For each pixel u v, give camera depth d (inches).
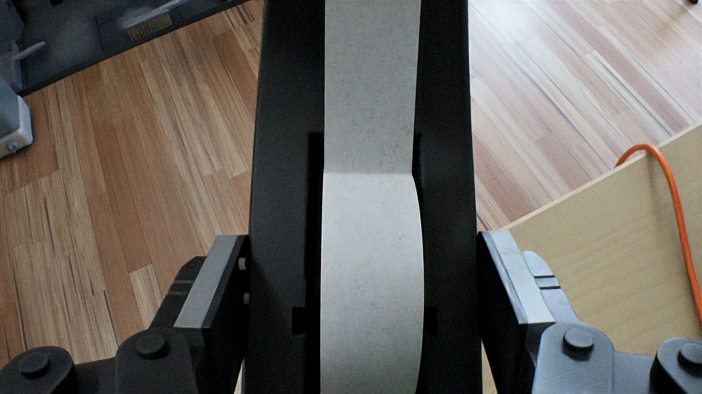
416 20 4.18
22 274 53.31
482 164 55.46
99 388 3.25
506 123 57.92
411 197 4.29
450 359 4.59
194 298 3.91
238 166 57.99
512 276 4.06
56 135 62.97
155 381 3.06
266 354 4.56
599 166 54.10
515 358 3.66
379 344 3.93
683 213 12.41
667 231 12.21
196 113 62.49
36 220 56.72
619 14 65.66
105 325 49.70
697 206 12.46
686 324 10.99
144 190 57.47
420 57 4.88
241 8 71.69
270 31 4.74
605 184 13.04
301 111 4.99
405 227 4.09
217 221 54.67
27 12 76.52
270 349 4.57
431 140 5.03
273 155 4.97
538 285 4.21
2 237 55.95
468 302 4.72
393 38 4.23
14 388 2.95
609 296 11.55
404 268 3.95
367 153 4.55
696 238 12.03
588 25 64.91
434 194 4.94
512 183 53.98
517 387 3.74
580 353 3.15
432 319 4.90
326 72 4.33
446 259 4.81
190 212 55.51
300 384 4.50
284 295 4.70
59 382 3.02
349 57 4.29
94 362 3.48
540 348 3.23
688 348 3.02
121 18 72.59
